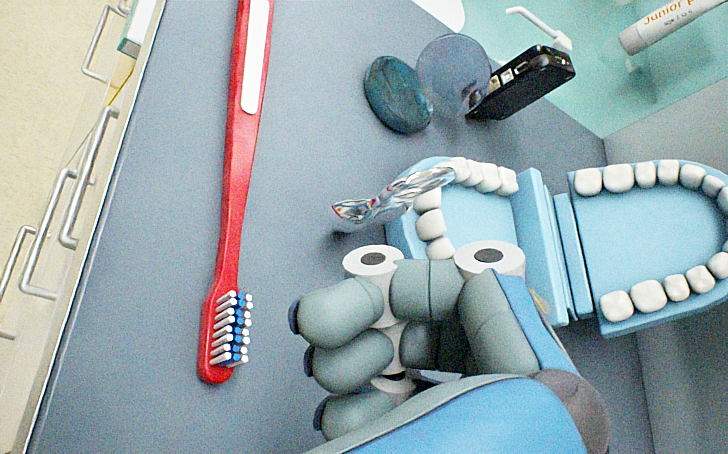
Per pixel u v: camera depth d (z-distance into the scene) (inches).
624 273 21.30
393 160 20.68
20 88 44.99
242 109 16.64
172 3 16.97
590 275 21.80
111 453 12.00
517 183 22.85
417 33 24.43
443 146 22.82
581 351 23.88
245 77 17.04
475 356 7.77
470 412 5.77
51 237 31.56
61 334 12.26
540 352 6.96
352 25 21.88
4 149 42.75
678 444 24.07
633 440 24.00
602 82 33.73
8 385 26.08
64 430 11.62
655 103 30.51
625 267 21.36
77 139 37.66
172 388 13.21
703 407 23.82
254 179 16.63
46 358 12.40
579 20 36.89
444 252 18.23
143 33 28.56
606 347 25.16
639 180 21.56
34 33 47.21
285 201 17.05
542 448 5.71
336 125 19.49
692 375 24.56
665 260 20.87
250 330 14.92
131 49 28.59
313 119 18.91
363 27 22.26
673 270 20.65
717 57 28.69
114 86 32.86
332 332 8.51
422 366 9.93
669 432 24.49
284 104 18.35
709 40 29.35
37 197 43.03
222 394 13.89
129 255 13.65
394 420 5.88
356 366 9.30
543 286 20.95
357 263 9.30
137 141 14.77
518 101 24.04
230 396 13.99
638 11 33.48
